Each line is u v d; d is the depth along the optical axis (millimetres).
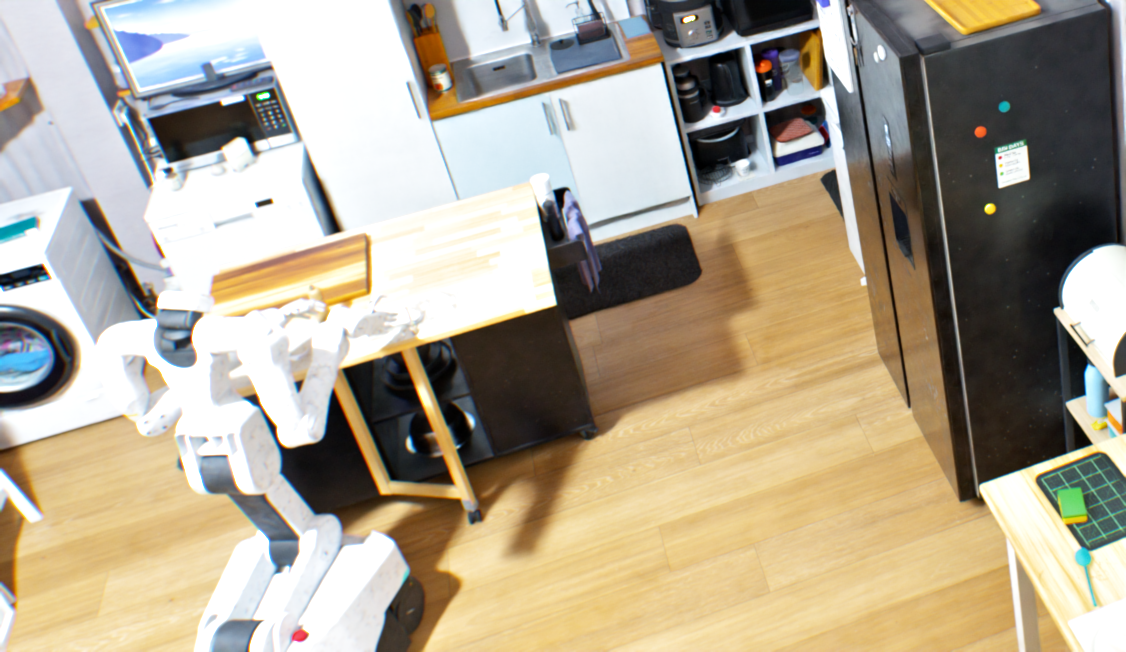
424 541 4645
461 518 4722
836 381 5121
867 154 4306
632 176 6048
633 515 4630
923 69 3615
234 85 5464
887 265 4517
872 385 5075
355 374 4577
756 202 6335
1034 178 3902
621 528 4583
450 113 5598
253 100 5456
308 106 5409
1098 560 3270
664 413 5082
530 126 5772
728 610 4214
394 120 5556
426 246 4644
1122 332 3641
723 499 4644
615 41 5994
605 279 5906
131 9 5312
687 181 6155
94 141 5481
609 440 4986
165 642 4387
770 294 5671
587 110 5827
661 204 6239
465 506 4658
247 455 3728
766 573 4328
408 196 5730
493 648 4197
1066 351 4044
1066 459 3583
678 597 4285
